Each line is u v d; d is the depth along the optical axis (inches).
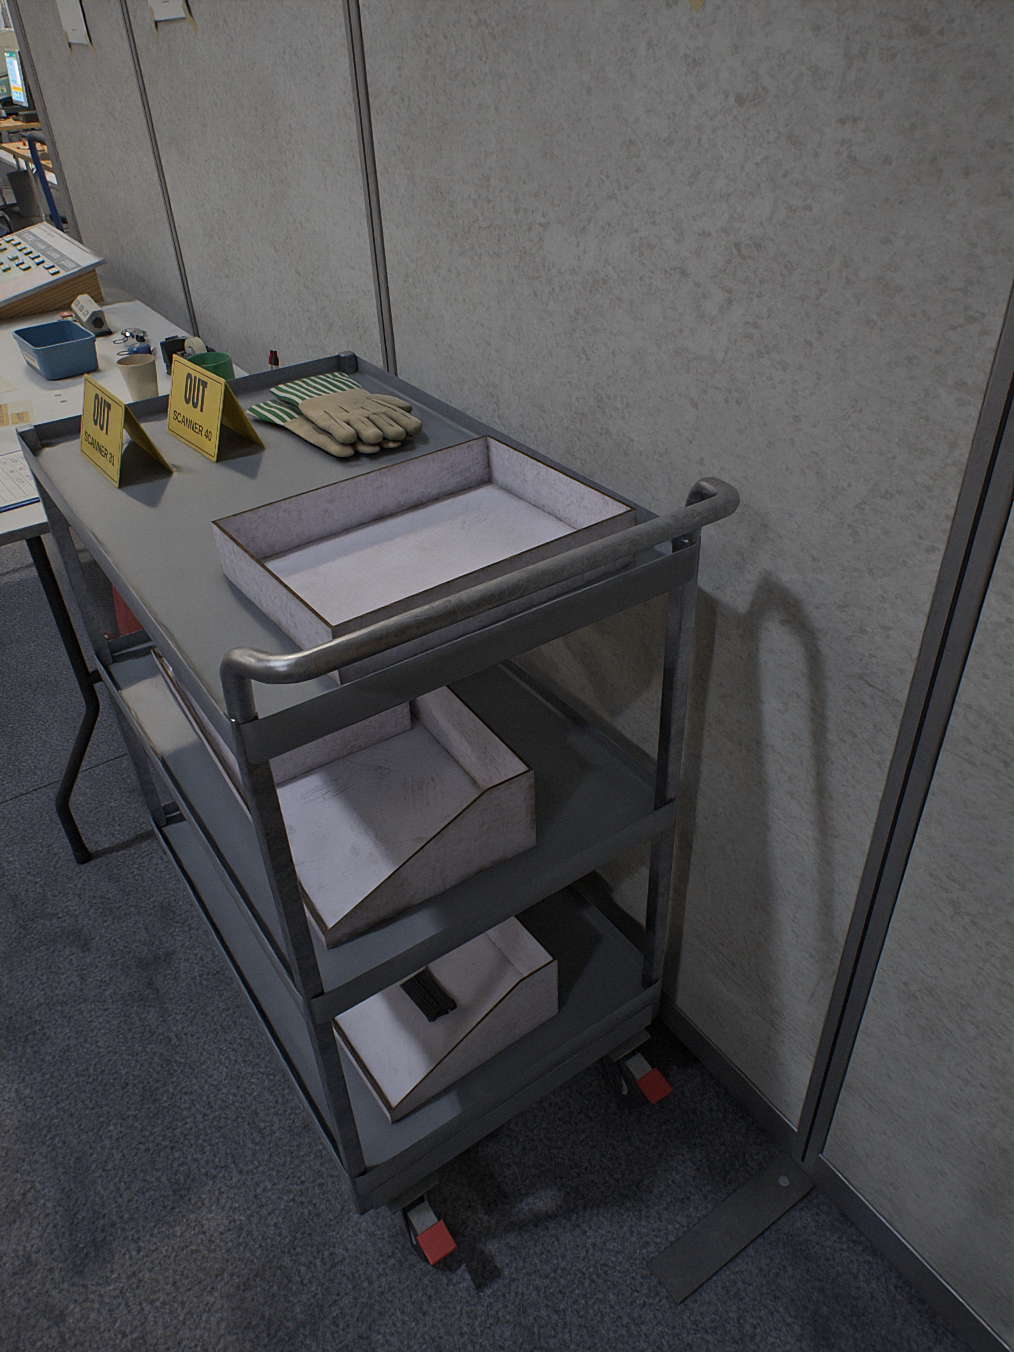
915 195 28.74
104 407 46.95
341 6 51.03
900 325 30.66
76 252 96.88
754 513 39.01
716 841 49.68
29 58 106.95
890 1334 47.39
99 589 109.56
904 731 36.32
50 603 64.20
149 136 83.12
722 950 52.98
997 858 35.00
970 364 29.19
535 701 54.28
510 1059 51.51
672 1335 47.68
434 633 34.12
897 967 41.59
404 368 59.67
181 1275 50.70
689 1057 59.84
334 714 31.43
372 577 38.38
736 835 48.02
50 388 75.54
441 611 28.44
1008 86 25.57
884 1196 48.50
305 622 33.15
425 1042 52.33
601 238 40.74
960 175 27.44
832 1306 48.46
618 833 44.45
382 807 47.51
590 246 41.49
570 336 44.85
